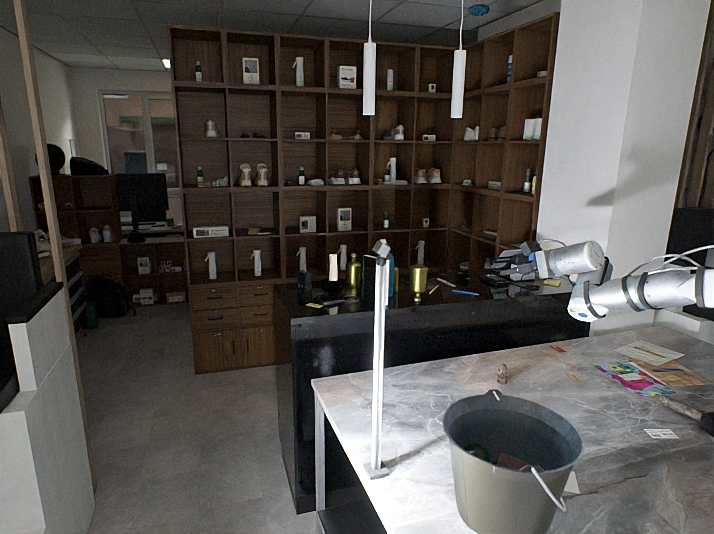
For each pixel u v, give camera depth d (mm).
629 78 2173
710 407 1682
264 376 3583
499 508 1050
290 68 3583
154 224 5666
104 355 3910
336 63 3674
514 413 1272
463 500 1127
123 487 2408
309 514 2244
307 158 3785
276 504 2305
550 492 981
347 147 3860
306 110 3692
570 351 2135
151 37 4415
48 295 1792
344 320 2060
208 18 3737
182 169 3394
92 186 4976
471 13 3334
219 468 2557
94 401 3210
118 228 4992
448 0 3215
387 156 3979
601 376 1903
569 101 2536
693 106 2898
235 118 3553
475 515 1101
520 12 3429
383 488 1266
